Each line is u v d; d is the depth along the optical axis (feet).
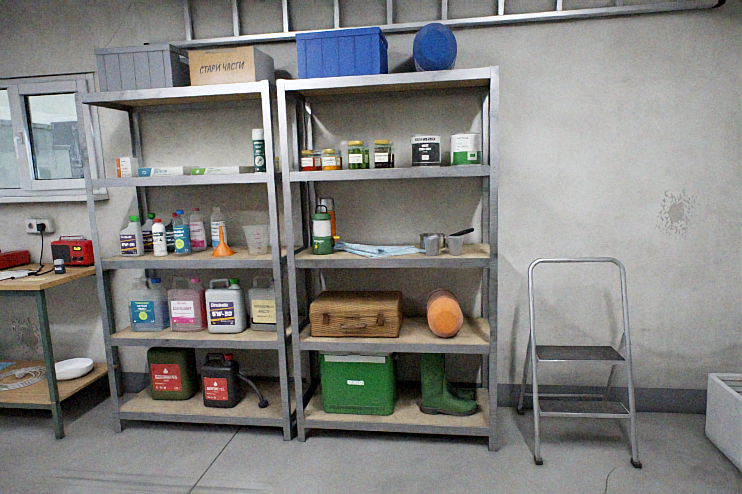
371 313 8.081
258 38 8.711
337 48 7.514
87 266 9.660
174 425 9.060
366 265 7.739
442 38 7.165
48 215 10.141
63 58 9.556
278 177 7.962
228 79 7.896
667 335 8.710
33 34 9.569
